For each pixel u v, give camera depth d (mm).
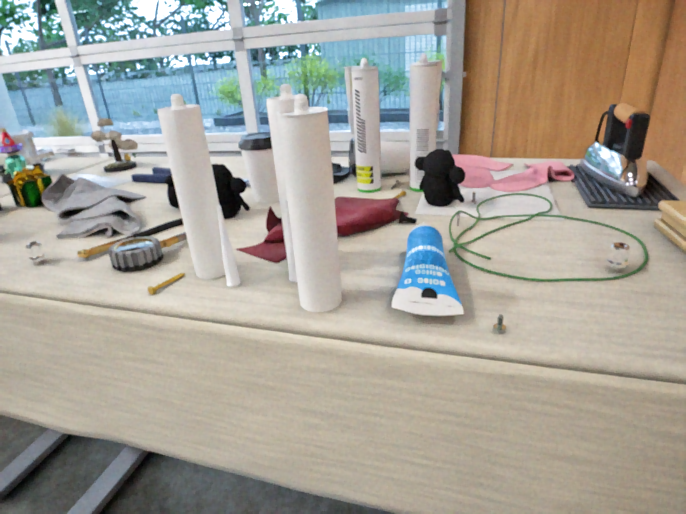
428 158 748
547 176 905
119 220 795
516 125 2386
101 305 569
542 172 863
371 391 482
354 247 650
